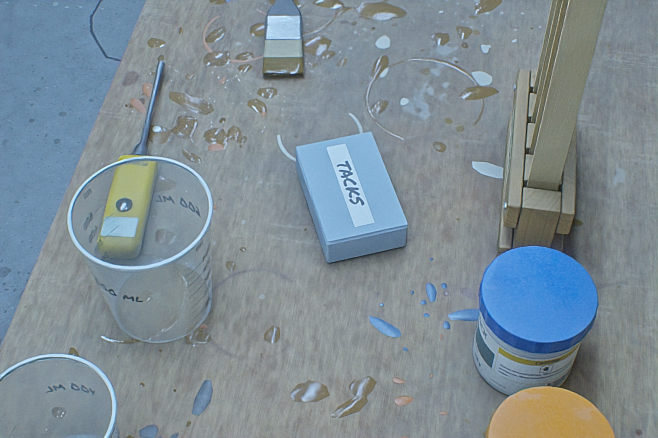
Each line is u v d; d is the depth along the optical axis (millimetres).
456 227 876
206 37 1023
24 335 812
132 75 991
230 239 869
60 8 2410
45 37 2349
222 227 877
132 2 2422
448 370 791
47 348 805
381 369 792
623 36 1021
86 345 806
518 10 1046
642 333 810
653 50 1009
